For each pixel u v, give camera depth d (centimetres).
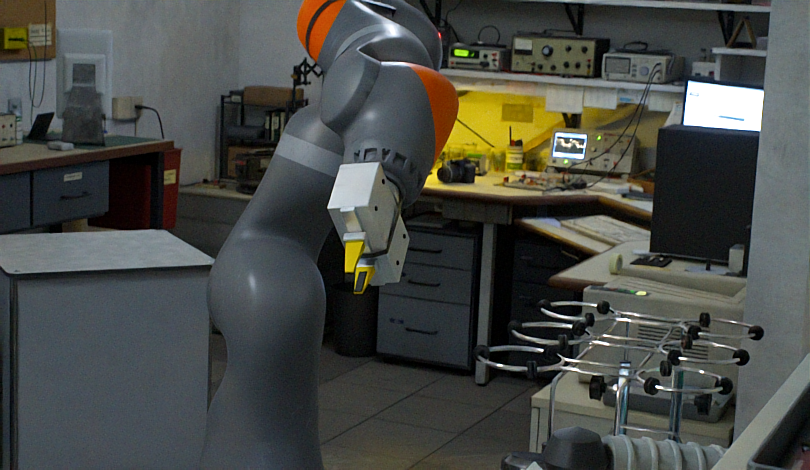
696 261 410.1
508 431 492.5
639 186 545.7
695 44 562.6
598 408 315.0
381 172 165.4
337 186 164.1
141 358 311.1
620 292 326.9
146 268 306.1
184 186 607.5
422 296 558.3
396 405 516.6
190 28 611.9
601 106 544.6
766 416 97.7
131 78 578.1
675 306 321.6
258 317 206.9
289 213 214.8
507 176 552.2
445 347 557.1
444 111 177.2
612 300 327.4
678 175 406.6
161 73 596.4
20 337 298.7
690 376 322.5
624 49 549.1
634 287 345.5
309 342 210.3
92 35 484.4
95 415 308.8
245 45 647.2
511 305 555.5
